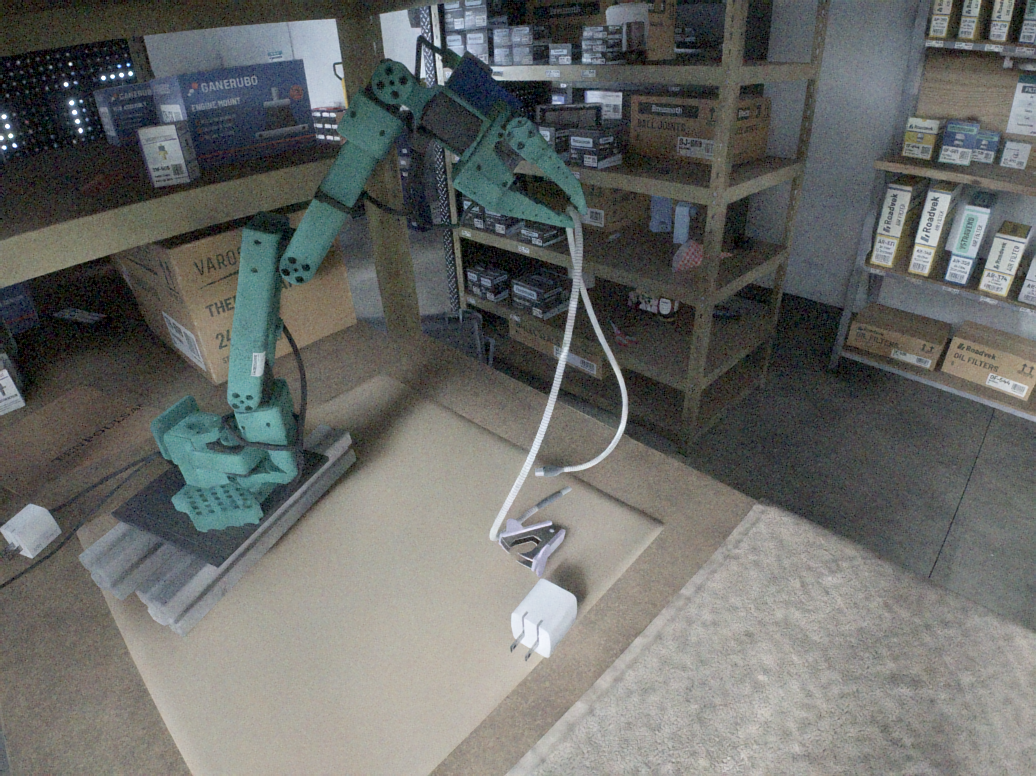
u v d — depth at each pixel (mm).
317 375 769
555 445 615
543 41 1767
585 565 473
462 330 1774
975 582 1417
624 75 1540
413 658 404
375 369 776
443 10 1949
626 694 370
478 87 387
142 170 781
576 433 631
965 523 1602
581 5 1872
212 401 799
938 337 2153
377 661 403
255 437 437
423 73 4222
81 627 425
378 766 337
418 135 332
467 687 383
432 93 327
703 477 559
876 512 1674
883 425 2045
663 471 570
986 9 1717
